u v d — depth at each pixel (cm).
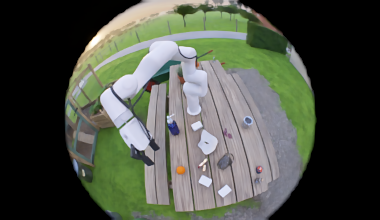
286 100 185.2
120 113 31.2
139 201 120.0
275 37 259.6
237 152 77.6
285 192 90.8
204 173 72.8
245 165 71.3
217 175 70.8
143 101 222.5
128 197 122.5
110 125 191.7
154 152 116.4
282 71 245.9
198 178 71.3
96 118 165.0
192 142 86.4
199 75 64.7
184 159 79.8
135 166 151.2
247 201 106.3
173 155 82.2
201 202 61.4
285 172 112.6
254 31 269.2
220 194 60.9
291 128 149.9
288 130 149.5
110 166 151.6
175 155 82.1
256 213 89.4
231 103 102.2
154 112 144.9
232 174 71.1
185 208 59.7
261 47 335.4
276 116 168.8
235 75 169.5
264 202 96.9
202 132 85.6
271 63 269.3
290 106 175.5
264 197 102.0
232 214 99.5
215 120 94.5
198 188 67.3
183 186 69.0
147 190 93.1
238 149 78.7
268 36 267.4
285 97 189.9
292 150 128.1
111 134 187.6
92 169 146.2
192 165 76.8
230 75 170.2
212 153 79.9
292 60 270.9
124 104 32.1
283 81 219.5
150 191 92.5
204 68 137.0
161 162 109.1
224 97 107.0
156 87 172.2
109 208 102.2
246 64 262.6
